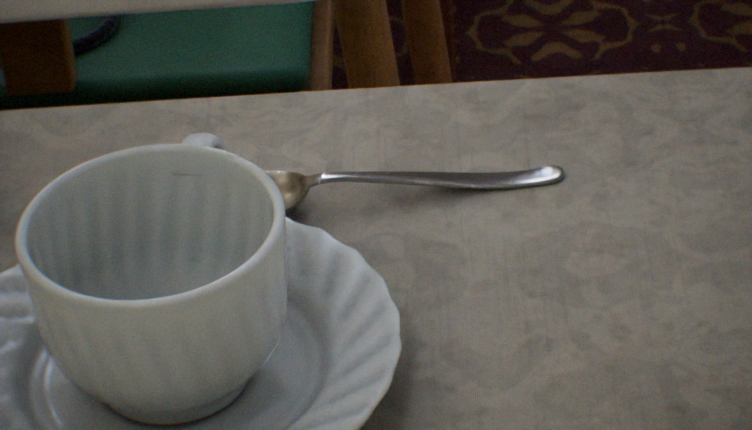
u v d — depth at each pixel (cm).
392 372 66.4
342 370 67.4
